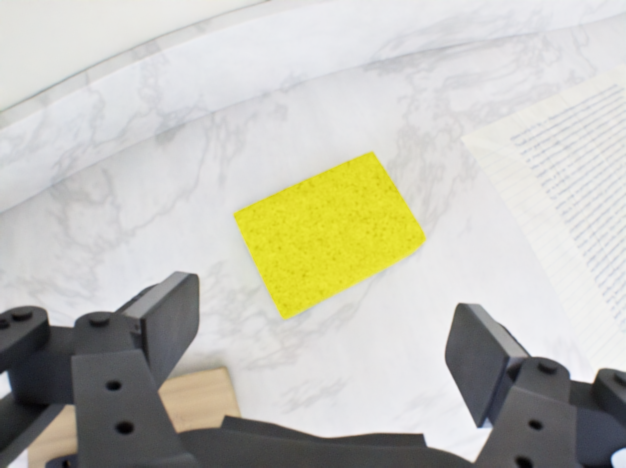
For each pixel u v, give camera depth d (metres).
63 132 0.214
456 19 0.276
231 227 0.250
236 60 0.237
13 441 0.052
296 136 0.274
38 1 0.147
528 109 0.294
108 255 0.240
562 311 0.238
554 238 0.256
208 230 0.249
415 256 0.248
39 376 0.060
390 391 0.220
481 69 0.306
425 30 0.279
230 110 0.280
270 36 0.228
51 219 0.247
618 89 0.316
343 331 0.231
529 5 0.283
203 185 0.259
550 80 0.310
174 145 0.269
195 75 0.232
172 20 0.200
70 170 0.252
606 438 0.057
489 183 0.268
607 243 0.256
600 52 0.334
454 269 0.246
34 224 0.245
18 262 0.234
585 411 0.058
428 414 0.215
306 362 0.224
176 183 0.259
